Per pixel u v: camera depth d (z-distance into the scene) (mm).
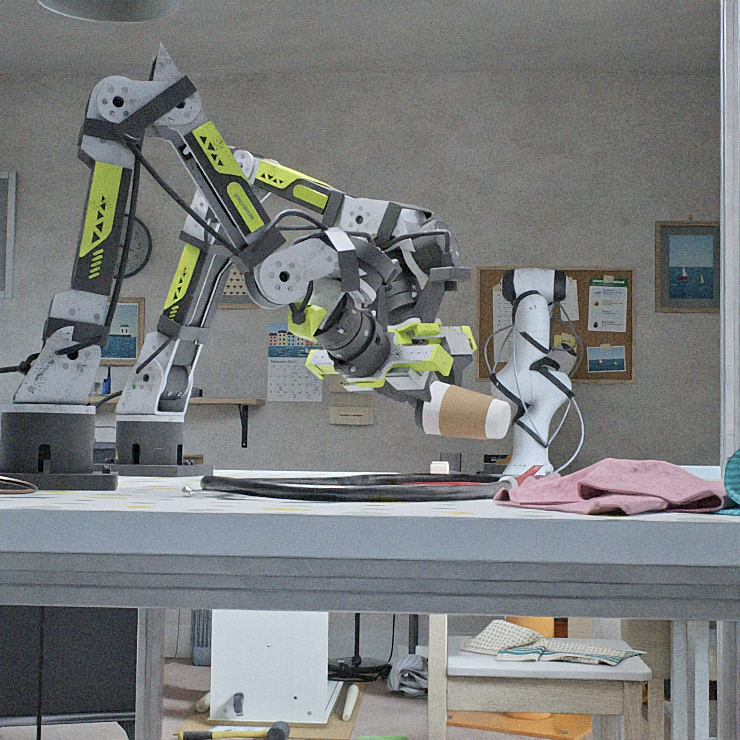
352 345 1448
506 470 4190
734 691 2164
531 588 948
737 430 2199
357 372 1485
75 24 4842
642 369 5253
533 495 1129
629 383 5240
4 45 5116
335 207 1685
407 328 1621
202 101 5449
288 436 5335
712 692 4717
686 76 5315
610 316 5267
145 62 5317
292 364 5346
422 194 5360
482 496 1231
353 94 5406
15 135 5496
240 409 5218
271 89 5432
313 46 5066
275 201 5401
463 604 941
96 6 3391
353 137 5395
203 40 5012
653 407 5241
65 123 5484
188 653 5293
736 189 2225
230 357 5373
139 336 5376
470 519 935
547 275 4238
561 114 5341
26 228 5467
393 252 1652
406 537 937
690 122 5303
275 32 4900
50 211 5464
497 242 5326
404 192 5366
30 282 5451
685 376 5240
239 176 1398
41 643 1864
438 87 5384
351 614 5272
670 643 3096
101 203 1355
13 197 5454
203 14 4706
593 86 5339
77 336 1340
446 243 1591
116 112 1365
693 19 4676
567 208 5315
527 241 5318
